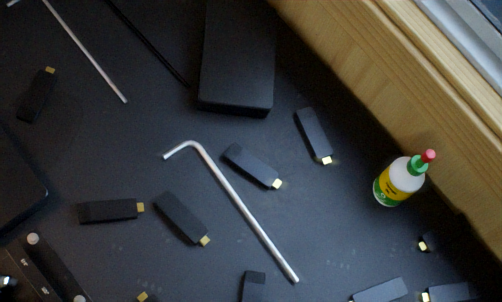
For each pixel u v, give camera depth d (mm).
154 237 1044
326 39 1176
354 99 1192
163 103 1125
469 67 981
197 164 1098
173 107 1125
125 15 1170
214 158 1107
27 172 1001
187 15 1192
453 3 989
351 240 1099
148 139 1098
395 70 1042
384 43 1024
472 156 1012
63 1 1159
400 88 1058
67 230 1023
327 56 1205
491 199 1066
